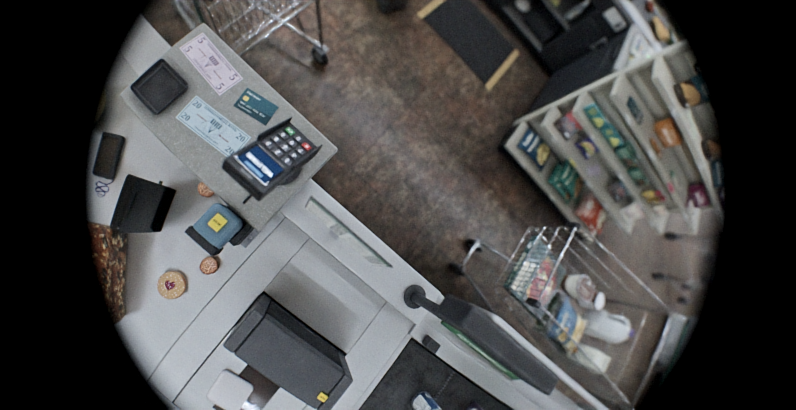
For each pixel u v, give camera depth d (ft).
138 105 1.705
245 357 1.806
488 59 7.168
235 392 2.106
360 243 1.780
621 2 5.144
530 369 1.373
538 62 7.874
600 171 6.115
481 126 6.833
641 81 4.303
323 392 1.954
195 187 2.236
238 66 1.985
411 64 6.353
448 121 6.516
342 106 5.670
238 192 1.899
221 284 2.222
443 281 5.993
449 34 6.829
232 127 1.927
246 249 2.327
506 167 6.954
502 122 7.084
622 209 6.185
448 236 6.162
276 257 2.405
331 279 2.545
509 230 6.760
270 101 2.044
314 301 2.470
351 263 2.513
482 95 6.963
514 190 6.958
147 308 1.980
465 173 6.510
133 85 1.663
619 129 5.279
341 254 2.492
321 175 5.364
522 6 7.173
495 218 6.656
